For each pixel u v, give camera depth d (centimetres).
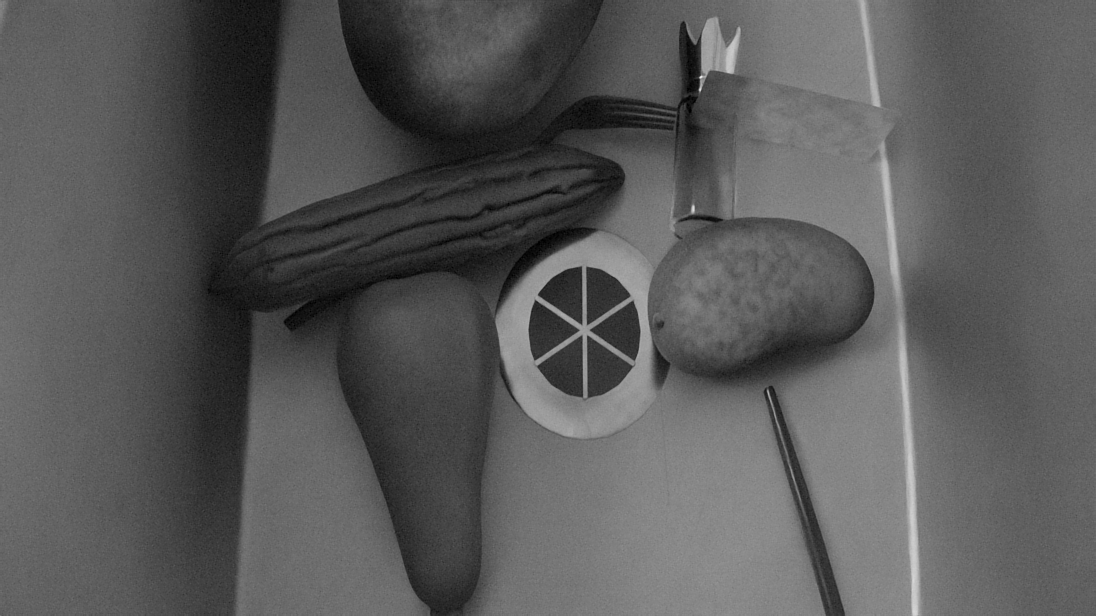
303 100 45.4
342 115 45.3
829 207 44.6
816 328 39.7
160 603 31.9
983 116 35.0
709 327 38.4
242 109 41.3
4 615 21.4
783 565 40.8
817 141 44.2
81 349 26.6
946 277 38.8
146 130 31.1
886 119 41.5
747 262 38.5
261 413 41.9
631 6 46.9
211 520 37.4
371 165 44.7
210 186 37.6
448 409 36.8
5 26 21.3
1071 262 28.7
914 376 42.2
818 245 39.4
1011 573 32.3
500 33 35.0
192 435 35.7
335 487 41.3
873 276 43.9
